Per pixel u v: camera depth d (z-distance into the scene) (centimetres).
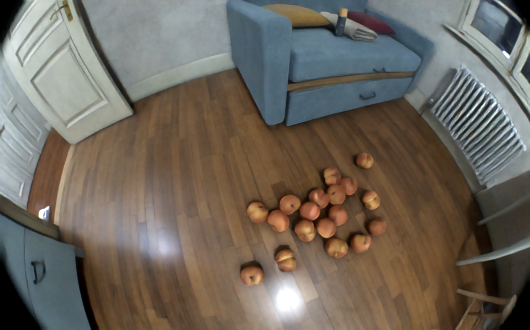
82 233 53.2
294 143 88.8
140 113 106.1
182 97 113.1
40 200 54.5
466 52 46.1
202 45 107.2
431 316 30.0
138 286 45.8
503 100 29.5
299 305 47.3
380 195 71.6
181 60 109.8
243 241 62.2
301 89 74.7
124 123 101.1
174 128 95.8
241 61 93.2
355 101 92.9
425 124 100.5
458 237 51.2
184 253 57.9
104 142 91.3
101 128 97.5
